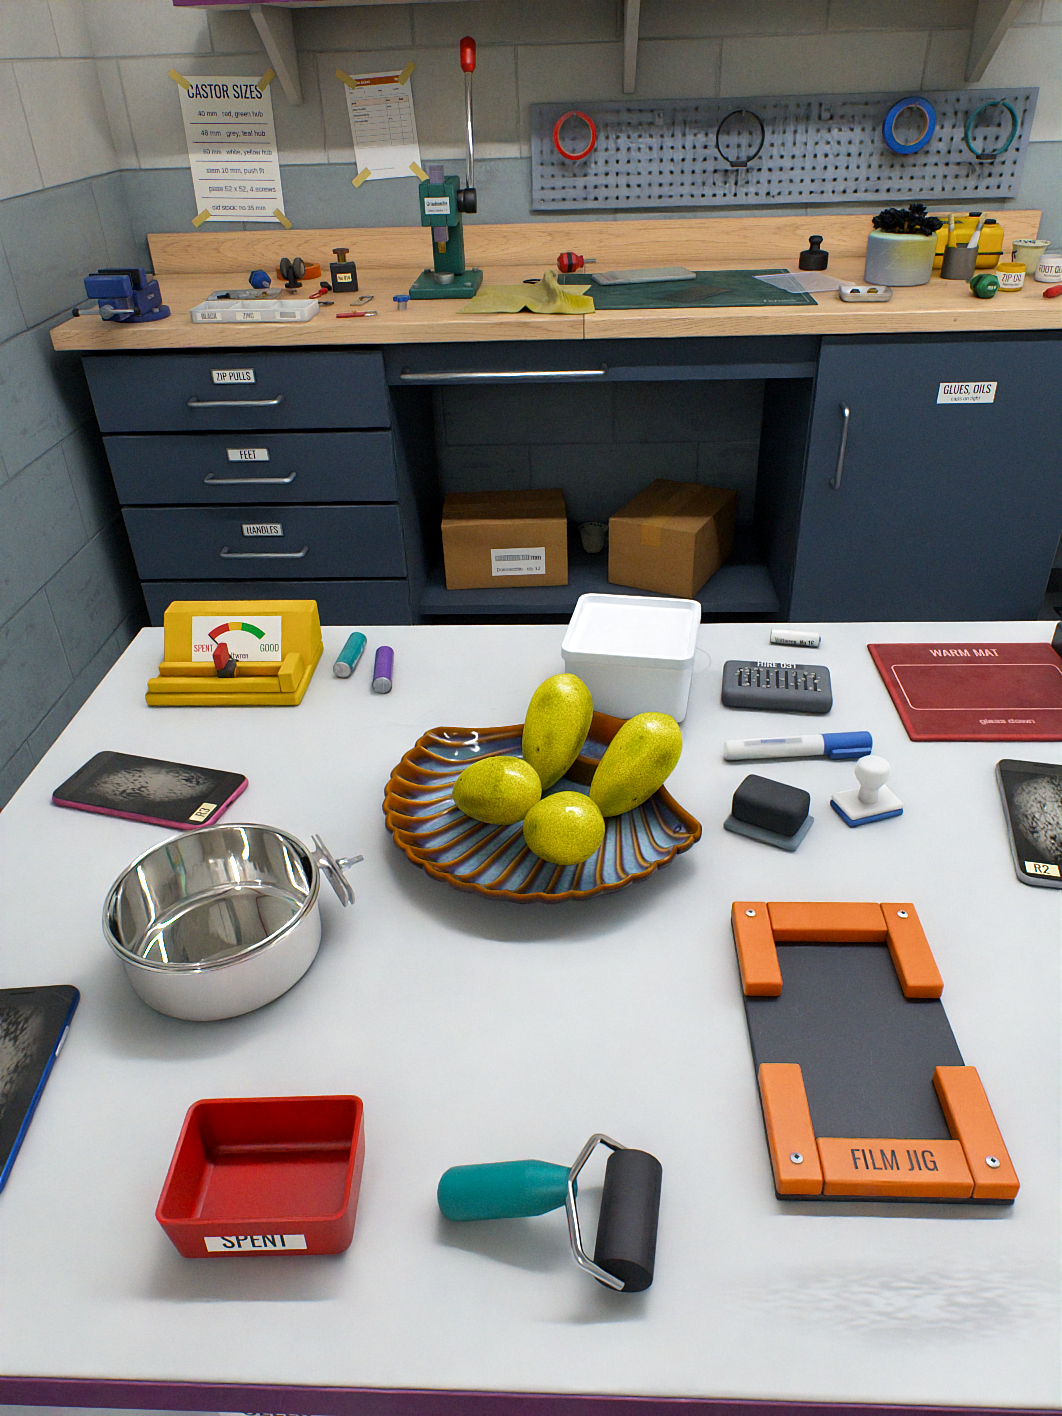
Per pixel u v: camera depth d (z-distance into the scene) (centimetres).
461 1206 52.4
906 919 68.9
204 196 244.7
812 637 103.3
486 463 278.1
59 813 84.6
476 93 231.1
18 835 82.3
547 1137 58.0
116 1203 55.5
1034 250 215.6
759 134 231.8
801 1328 49.0
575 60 226.9
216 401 206.8
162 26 226.7
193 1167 55.1
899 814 80.9
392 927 72.4
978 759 87.0
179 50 229.0
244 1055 63.5
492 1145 57.7
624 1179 52.6
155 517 225.4
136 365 207.4
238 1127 57.0
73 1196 55.9
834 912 69.6
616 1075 61.4
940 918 71.5
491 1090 60.8
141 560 231.2
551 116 231.6
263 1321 50.0
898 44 222.8
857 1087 59.5
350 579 232.9
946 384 202.7
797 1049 61.9
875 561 223.9
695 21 222.1
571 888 73.1
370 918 73.2
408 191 242.6
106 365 207.7
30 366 203.7
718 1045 63.0
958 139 230.7
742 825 79.6
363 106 233.1
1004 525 218.2
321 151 238.8
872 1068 60.6
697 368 205.1
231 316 202.6
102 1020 66.1
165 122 236.9
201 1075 62.3
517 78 229.2
